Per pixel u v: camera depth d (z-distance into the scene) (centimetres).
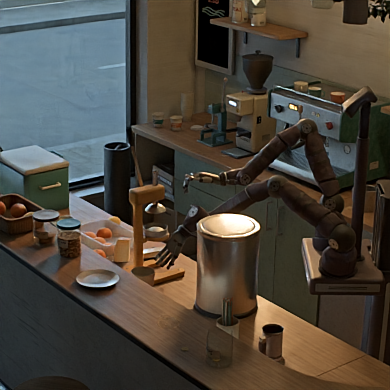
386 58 545.2
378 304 426.3
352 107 404.4
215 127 614.6
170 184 646.0
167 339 350.7
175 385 367.5
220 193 591.6
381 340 431.9
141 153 663.2
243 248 388.9
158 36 660.4
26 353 470.4
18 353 478.2
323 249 437.9
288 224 547.5
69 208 510.6
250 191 421.8
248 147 598.1
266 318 399.4
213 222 399.8
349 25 562.5
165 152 675.5
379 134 541.9
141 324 361.0
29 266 409.3
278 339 359.5
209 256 391.4
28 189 492.9
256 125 590.9
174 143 617.7
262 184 420.4
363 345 449.7
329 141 553.5
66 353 435.3
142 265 430.1
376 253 425.6
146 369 382.1
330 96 536.6
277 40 614.2
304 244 446.5
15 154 512.7
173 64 674.8
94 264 409.8
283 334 386.7
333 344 379.3
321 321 541.5
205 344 347.7
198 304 404.1
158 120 646.2
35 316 453.3
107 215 502.4
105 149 627.1
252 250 392.4
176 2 661.4
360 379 354.4
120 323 361.4
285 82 615.0
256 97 586.0
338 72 577.5
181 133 638.0
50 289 434.8
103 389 414.3
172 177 642.1
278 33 584.8
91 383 422.0
